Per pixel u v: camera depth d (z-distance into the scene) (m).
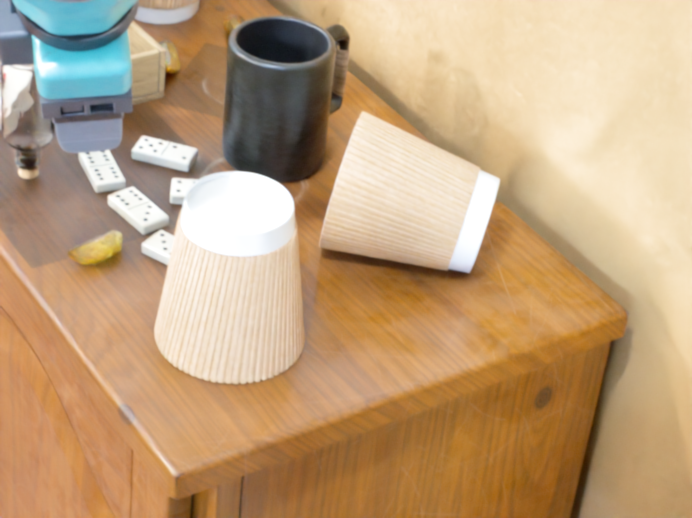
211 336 1.151
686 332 1.264
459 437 1.266
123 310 1.219
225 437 1.124
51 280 1.239
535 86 1.340
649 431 1.331
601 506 1.409
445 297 1.266
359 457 1.212
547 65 1.321
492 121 1.400
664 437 1.317
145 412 1.136
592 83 1.282
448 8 1.411
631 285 1.304
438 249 1.250
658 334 1.292
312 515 1.218
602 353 1.309
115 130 1.050
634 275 1.298
